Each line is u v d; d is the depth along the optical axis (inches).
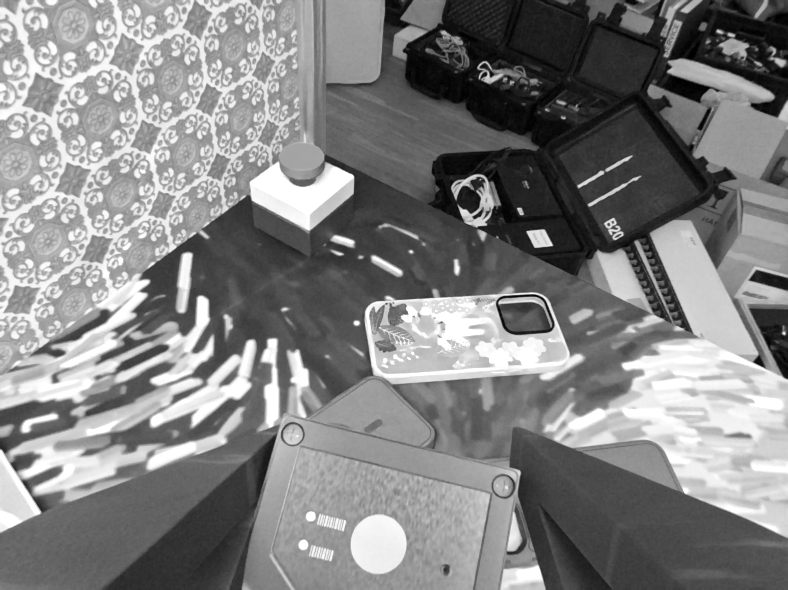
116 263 22.21
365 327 22.65
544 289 24.45
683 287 63.37
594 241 68.54
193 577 4.44
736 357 23.03
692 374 22.40
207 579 4.43
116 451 19.01
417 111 90.35
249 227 25.40
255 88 23.97
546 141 85.55
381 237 25.59
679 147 68.66
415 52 90.60
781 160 76.42
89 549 3.12
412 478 4.94
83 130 18.67
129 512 3.58
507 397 21.23
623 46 83.60
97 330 21.72
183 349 21.48
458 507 4.90
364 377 21.31
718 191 71.48
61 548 3.12
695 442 20.66
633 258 69.39
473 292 24.08
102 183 20.12
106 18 17.63
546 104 85.26
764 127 75.70
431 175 81.53
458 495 4.92
